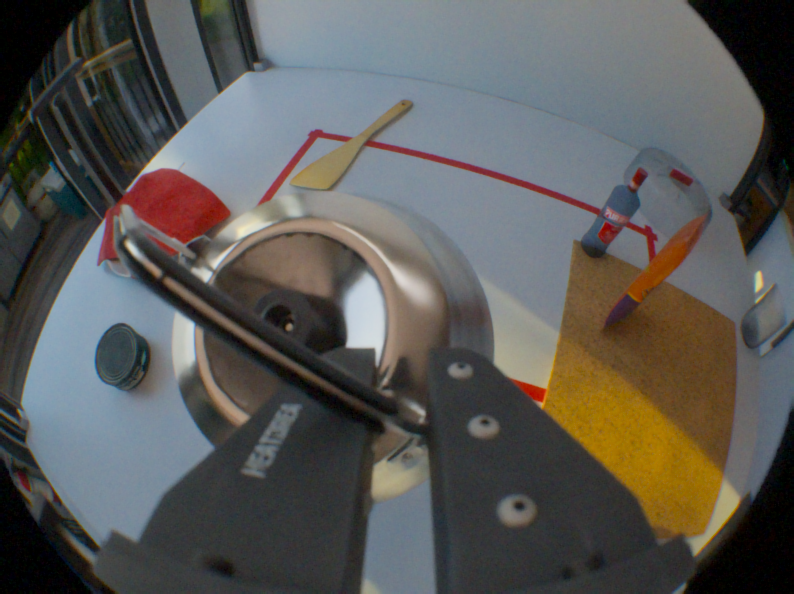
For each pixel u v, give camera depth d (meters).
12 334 1.207
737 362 0.342
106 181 0.442
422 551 0.278
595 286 0.408
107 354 0.345
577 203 0.482
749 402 0.304
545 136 0.563
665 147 0.523
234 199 0.495
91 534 0.243
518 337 0.384
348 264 0.141
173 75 0.873
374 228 0.144
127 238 0.063
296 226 0.146
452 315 0.149
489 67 0.573
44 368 0.357
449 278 0.158
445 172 0.509
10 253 1.181
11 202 1.062
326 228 0.144
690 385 0.334
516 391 0.075
